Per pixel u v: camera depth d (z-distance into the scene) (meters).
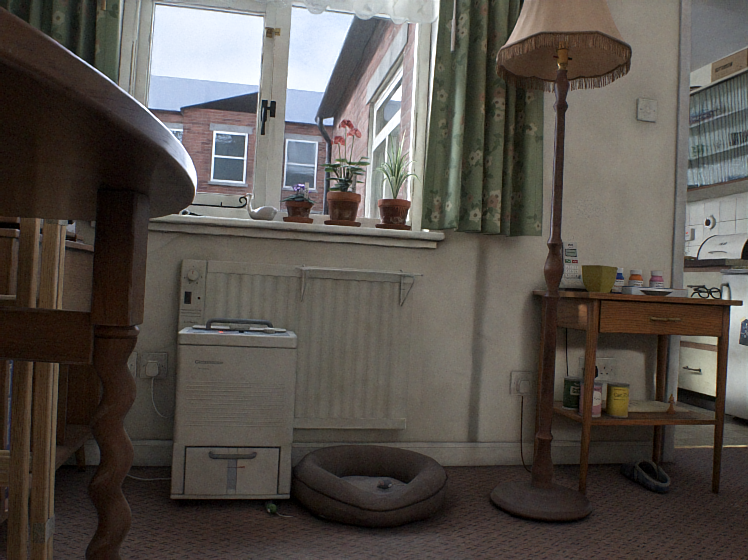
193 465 1.669
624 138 2.383
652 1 2.408
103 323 0.554
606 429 2.371
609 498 1.939
